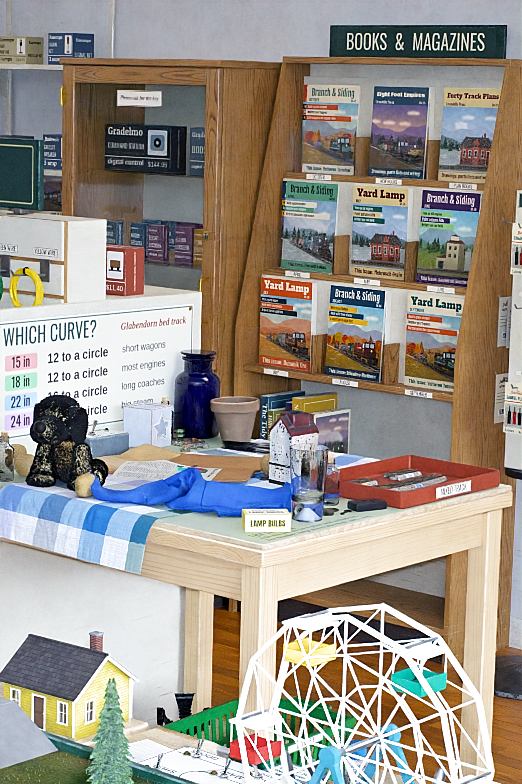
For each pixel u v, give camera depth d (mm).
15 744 2403
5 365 4225
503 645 5979
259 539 3584
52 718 2632
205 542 3633
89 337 4404
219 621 6201
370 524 3779
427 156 5888
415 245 5883
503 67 5796
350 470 4114
